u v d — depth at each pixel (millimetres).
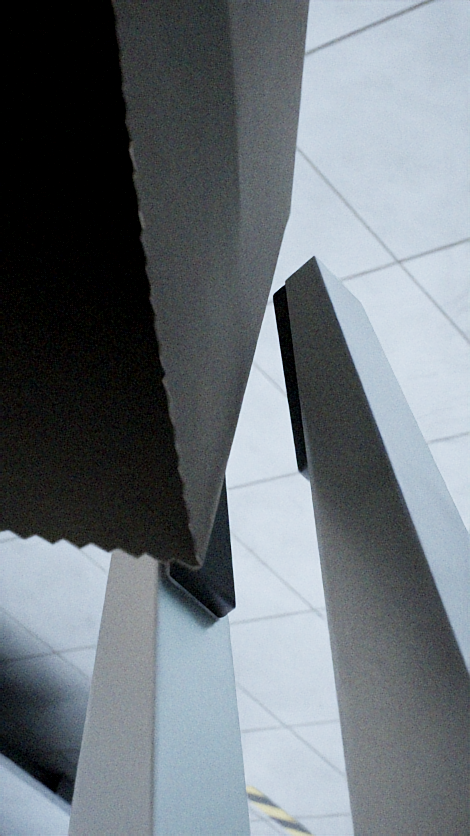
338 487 135
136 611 146
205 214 135
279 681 3057
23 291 181
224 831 128
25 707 3451
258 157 213
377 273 2158
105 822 126
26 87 364
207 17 153
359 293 2197
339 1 1844
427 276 2135
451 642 110
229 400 141
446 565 122
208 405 122
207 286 131
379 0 1828
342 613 122
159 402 145
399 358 2273
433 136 1954
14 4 361
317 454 141
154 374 157
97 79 363
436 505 134
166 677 137
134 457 125
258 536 2709
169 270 108
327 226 2119
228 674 146
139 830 122
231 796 133
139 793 125
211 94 149
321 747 3207
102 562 2915
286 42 286
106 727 136
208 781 131
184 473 102
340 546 128
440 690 107
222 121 157
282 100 282
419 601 116
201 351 121
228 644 150
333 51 1900
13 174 248
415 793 102
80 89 363
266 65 228
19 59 363
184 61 131
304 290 167
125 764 130
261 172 221
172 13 126
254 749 3295
